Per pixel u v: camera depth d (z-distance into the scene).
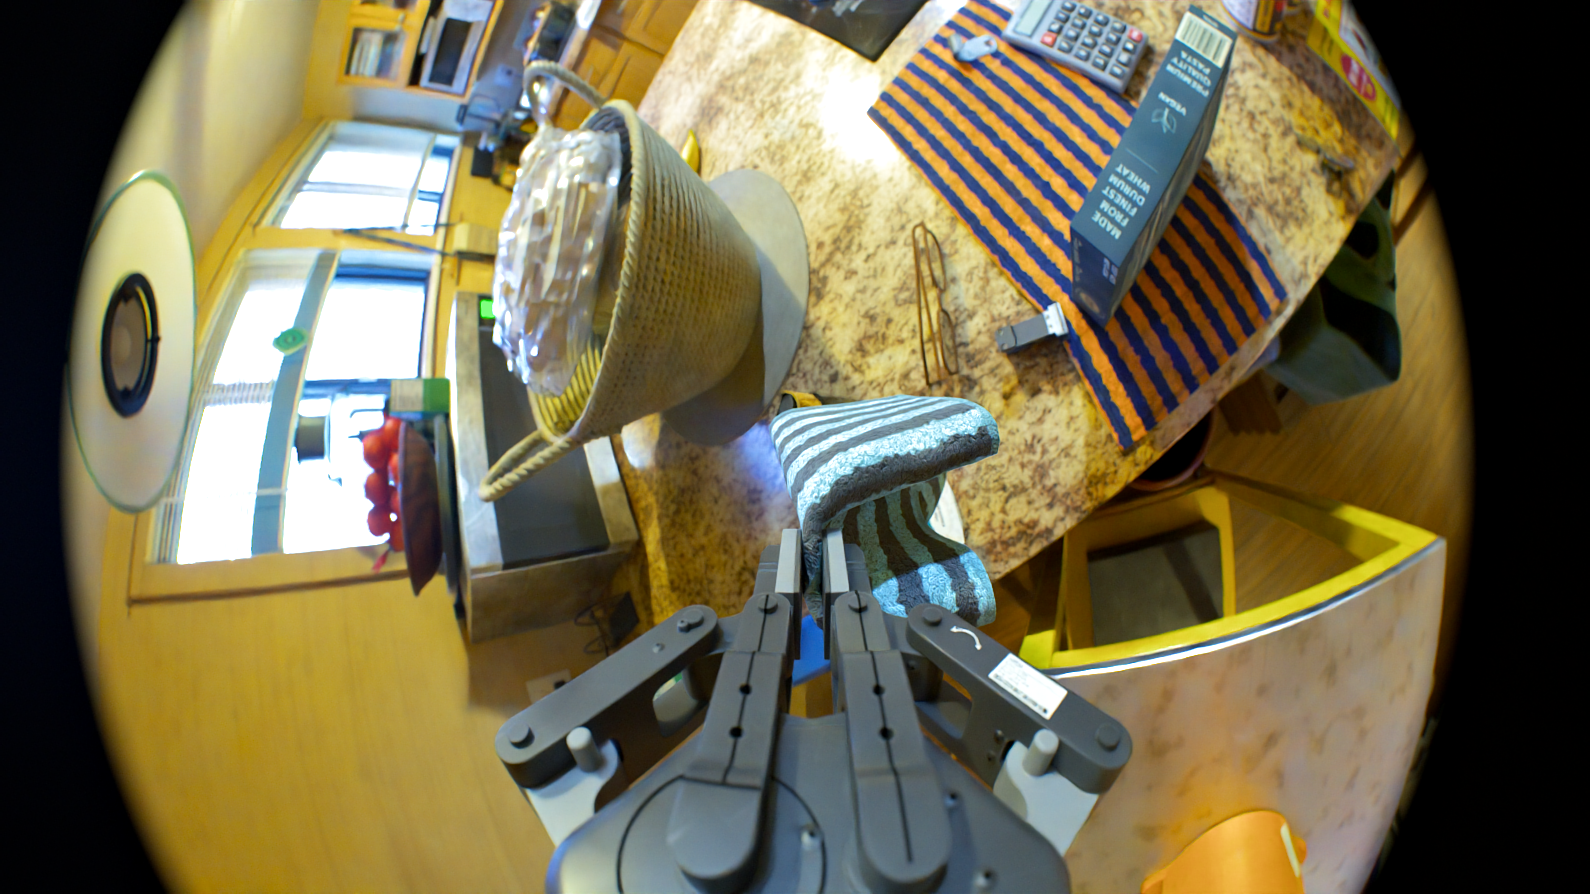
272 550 0.455
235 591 0.341
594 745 0.065
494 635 0.753
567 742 0.062
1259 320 0.145
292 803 0.268
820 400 0.334
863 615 0.093
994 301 0.312
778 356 0.485
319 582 0.527
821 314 0.442
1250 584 0.548
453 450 0.600
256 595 0.388
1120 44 0.170
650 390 0.402
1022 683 0.066
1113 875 0.184
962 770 0.055
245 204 0.517
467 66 1.136
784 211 0.466
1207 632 0.182
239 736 0.229
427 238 1.159
